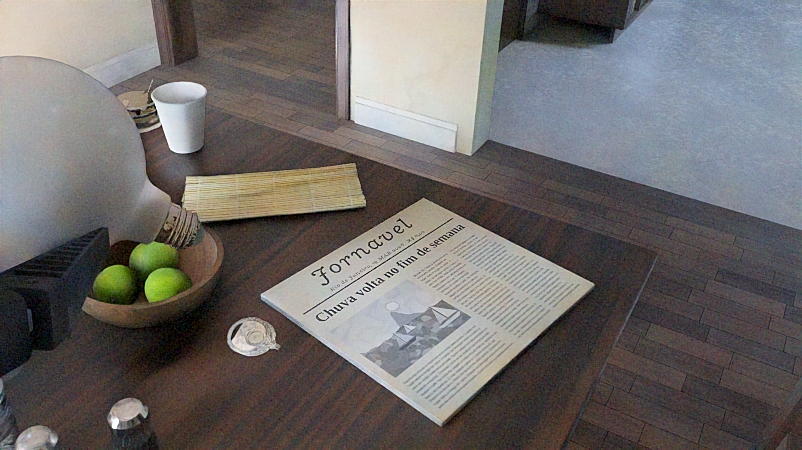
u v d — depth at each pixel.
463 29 2.472
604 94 3.178
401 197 1.051
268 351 0.794
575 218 2.389
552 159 2.700
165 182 1.064
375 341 0.800
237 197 1.024
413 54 2.618
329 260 0.914
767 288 2.125
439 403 0.731
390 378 0.756
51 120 0.377
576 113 3.018
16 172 0.367
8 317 0.284
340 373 0.771
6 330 0.283
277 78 3.207
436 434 0.710
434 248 0.941
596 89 3.217
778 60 3.560
